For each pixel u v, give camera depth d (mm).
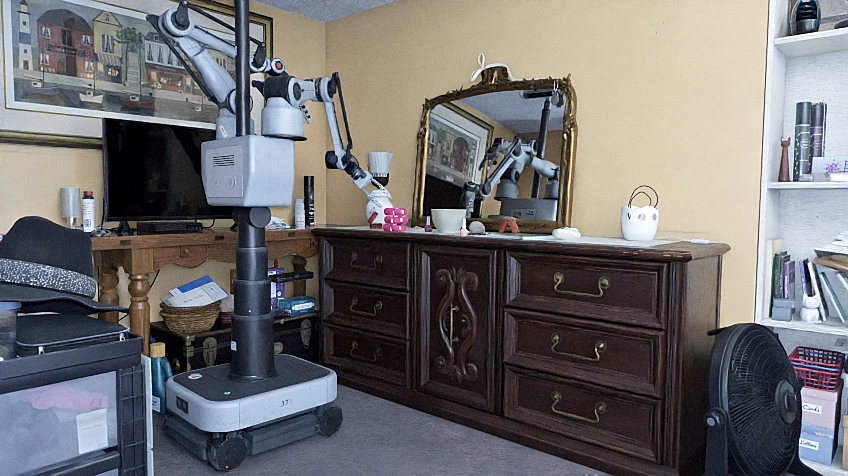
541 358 2126
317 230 2939
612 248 1912
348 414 2471
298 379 2178
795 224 2191
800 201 2177
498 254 2249
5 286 989
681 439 1830
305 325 3019
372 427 2332
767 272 2075
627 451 1914
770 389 1866
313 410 2240
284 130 1997
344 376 2855
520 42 2659
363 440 2206
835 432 1977
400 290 2600
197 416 1950
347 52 3446
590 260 1971
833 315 2124
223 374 2232
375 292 2702
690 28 2171
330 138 3583
